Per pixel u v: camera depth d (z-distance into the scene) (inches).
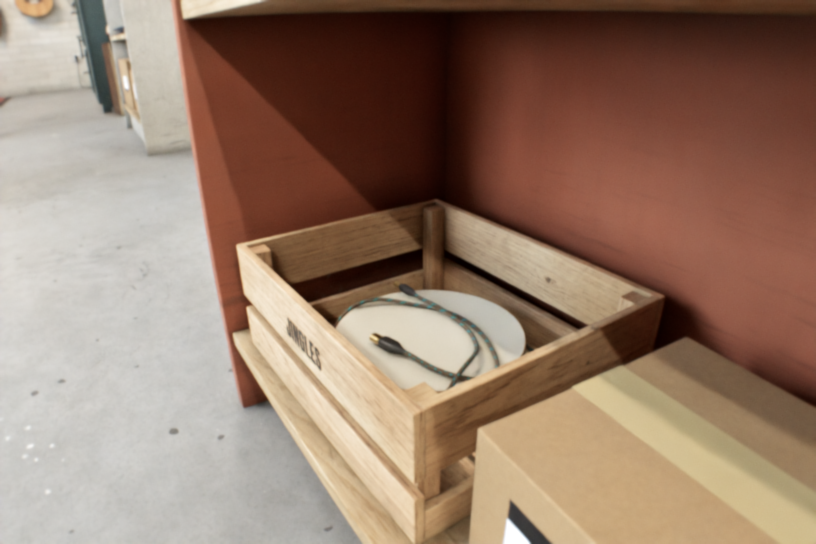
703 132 16.37
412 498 14.32
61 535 20.49
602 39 18.60
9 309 38.23
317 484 23.52
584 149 20.81
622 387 13.59
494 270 25.07
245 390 27.79
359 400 15.46
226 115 21.95
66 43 218.18
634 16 17.23
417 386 14.08
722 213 16.57
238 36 20.90
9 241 51.53
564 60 20.36
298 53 22.51
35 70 215.73
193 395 29.16
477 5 16.86
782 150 14.41
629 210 19.75
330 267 25.42
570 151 21.45
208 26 20.12
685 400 13.04
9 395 28.80
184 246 48.90
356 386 15.35
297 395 20.87
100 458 24.58
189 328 35.64
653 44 16.96
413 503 14.30
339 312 26.72
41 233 53.38
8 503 21.85
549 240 23.88
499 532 12.58
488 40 23.64
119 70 107.02
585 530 9.70
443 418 13.54
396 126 26.56
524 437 12.06
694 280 18.11
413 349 20.64
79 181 72.50
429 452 13.76
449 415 13.64
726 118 15.59
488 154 25.87
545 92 21.69
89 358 32.33
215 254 24.11
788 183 14.51
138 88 80.46
